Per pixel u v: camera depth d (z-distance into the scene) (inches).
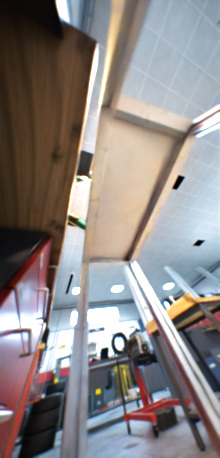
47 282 22.96
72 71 8.72
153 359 135.71
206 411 8.21
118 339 226.97
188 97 96.79
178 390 45.77
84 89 9.35
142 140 13.34
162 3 69.71
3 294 7.70
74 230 152.25
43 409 89.63
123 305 298.13
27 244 12.67
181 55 82.90
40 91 8.98
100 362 119.60
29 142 10.56
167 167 15.51
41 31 7.56
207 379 89.99
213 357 100.24
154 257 222.76
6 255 10.42
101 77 81.80
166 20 73.37
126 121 12.09
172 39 78.08
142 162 14.71
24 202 13.47
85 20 63.34
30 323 16.62
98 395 145.45
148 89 89.67
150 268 243.42
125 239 22.12
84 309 13.75
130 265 23.49
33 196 13.28
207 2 72.39
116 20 4.92
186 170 133.50
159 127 12.31
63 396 138.90
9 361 11.38
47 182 12.72
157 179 16.39
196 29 77.55
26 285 10.71
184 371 10.06
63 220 15.76
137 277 20.17
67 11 50.30
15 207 13.61
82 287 16.65
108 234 20.60
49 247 16.45
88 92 9.48
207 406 8.41
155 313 14.54
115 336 149.73
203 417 8.35
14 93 8.80
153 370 123.68
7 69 8.14
